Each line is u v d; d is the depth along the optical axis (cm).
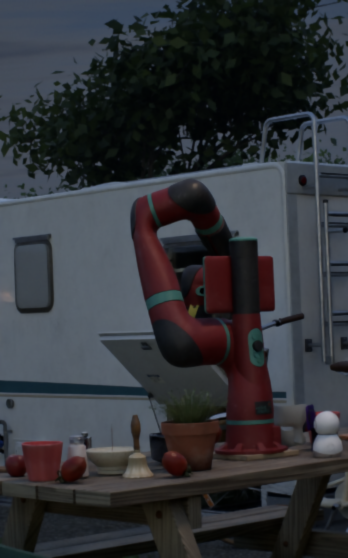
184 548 349.6
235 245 409.5
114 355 821.1
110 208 887.4
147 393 862.9
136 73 3037.2
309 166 792.4
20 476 378.3
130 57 3024.6
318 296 794.3
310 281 790.4
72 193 913.5
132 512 370.4
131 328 873.4
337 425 397.9
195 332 403.7
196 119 3285.1
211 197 416.8
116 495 337.3
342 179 810.9
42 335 938.1
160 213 414.1
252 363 406.8
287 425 423.5
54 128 3491.7
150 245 411.7
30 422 948.2
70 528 803.0
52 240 929.9
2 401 971.1
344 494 655.9
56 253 926.9
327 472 388.1
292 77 3164.2
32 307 941.8
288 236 778.5
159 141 3171.2
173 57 2948.9
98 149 3295.5
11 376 963.3
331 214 780.7
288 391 779.0
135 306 870.6
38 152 3502.4
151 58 3000.6
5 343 968.1
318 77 3414.2
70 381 917.0
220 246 428.2
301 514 484.4
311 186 782.5
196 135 3292.5
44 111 3565.3
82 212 907.4
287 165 780.3
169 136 3182.6
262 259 418.8
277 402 784.9
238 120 3246.0
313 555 486.4
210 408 382.3
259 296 417.2
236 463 392.3
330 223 785.3
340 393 802.8
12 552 338.4
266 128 807.6
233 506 868.8
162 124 3058.3
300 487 484.8
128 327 875.4
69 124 3272.6
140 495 342.4
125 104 3089.4
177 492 350.5
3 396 970.1
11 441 963.9
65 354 920.5
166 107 3126.8
